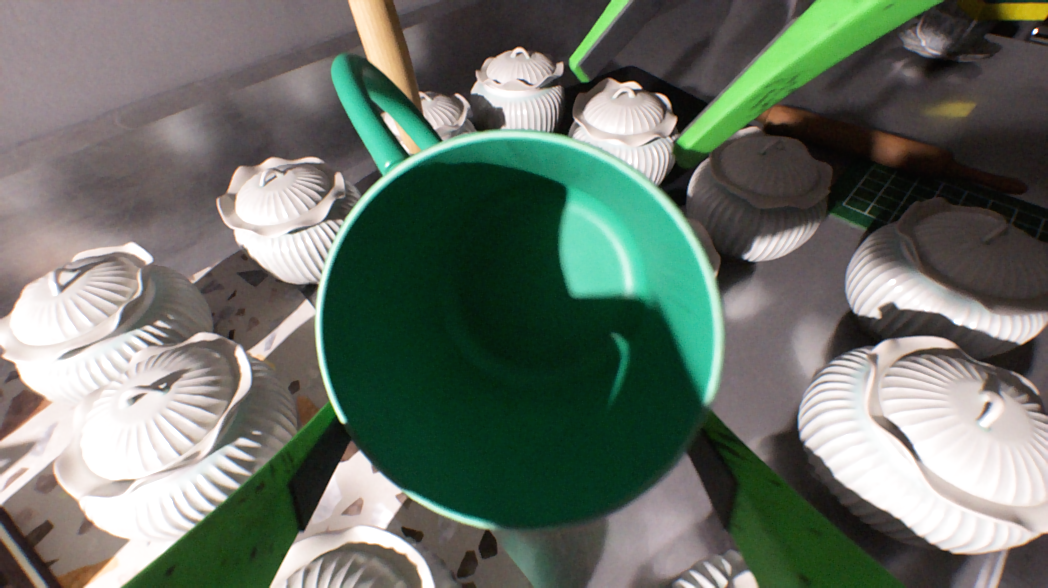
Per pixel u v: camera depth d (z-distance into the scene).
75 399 0.340
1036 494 0.226
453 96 0.538
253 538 0.071
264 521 0.074
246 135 0.519
